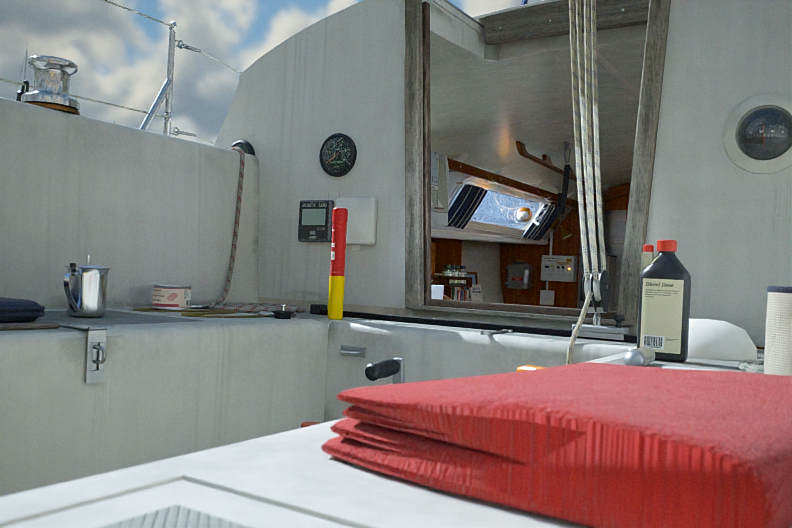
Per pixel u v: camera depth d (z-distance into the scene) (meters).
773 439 0.319
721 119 1.415
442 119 2.693
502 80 2.385
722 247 1.406
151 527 0.294
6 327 1.033
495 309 1.690
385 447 0.389
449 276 3.525
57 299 1.530
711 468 0.284
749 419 0.354
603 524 0.312
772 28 1.371
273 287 2.011
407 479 0.377
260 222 2.045
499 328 1.522
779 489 0.280
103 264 1.625
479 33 2.152
